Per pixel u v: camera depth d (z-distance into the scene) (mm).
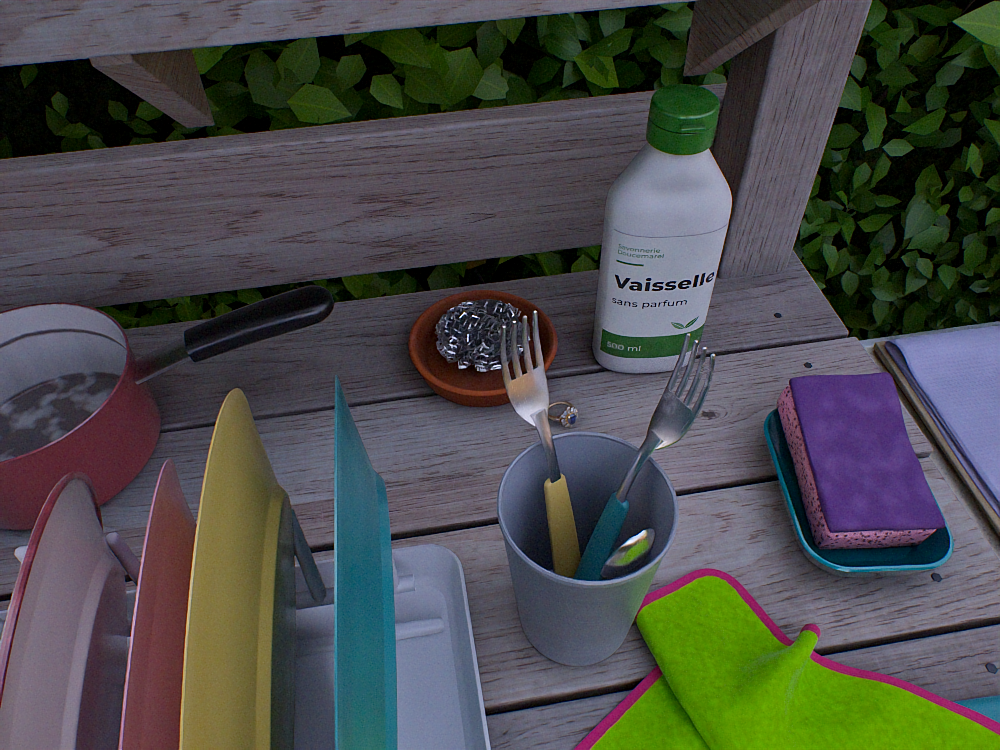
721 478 515
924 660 430
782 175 582
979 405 719
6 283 610
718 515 496
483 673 431
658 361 567
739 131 573
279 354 602
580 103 593
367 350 603
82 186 562
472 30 898
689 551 479
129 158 555
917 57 964
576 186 632
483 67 881
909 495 452
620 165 624
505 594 462
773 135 555
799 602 455
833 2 491
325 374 587
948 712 401
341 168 585
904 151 1021
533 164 610
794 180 587
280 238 621
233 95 866
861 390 491
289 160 574
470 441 540
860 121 1116
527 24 1006
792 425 496
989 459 677
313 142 567
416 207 621
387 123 579
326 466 529
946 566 468
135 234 597
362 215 618
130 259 613
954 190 1175
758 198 594
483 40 867
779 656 408
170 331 622
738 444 533
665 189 466
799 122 551
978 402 722
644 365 569
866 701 406
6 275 605
